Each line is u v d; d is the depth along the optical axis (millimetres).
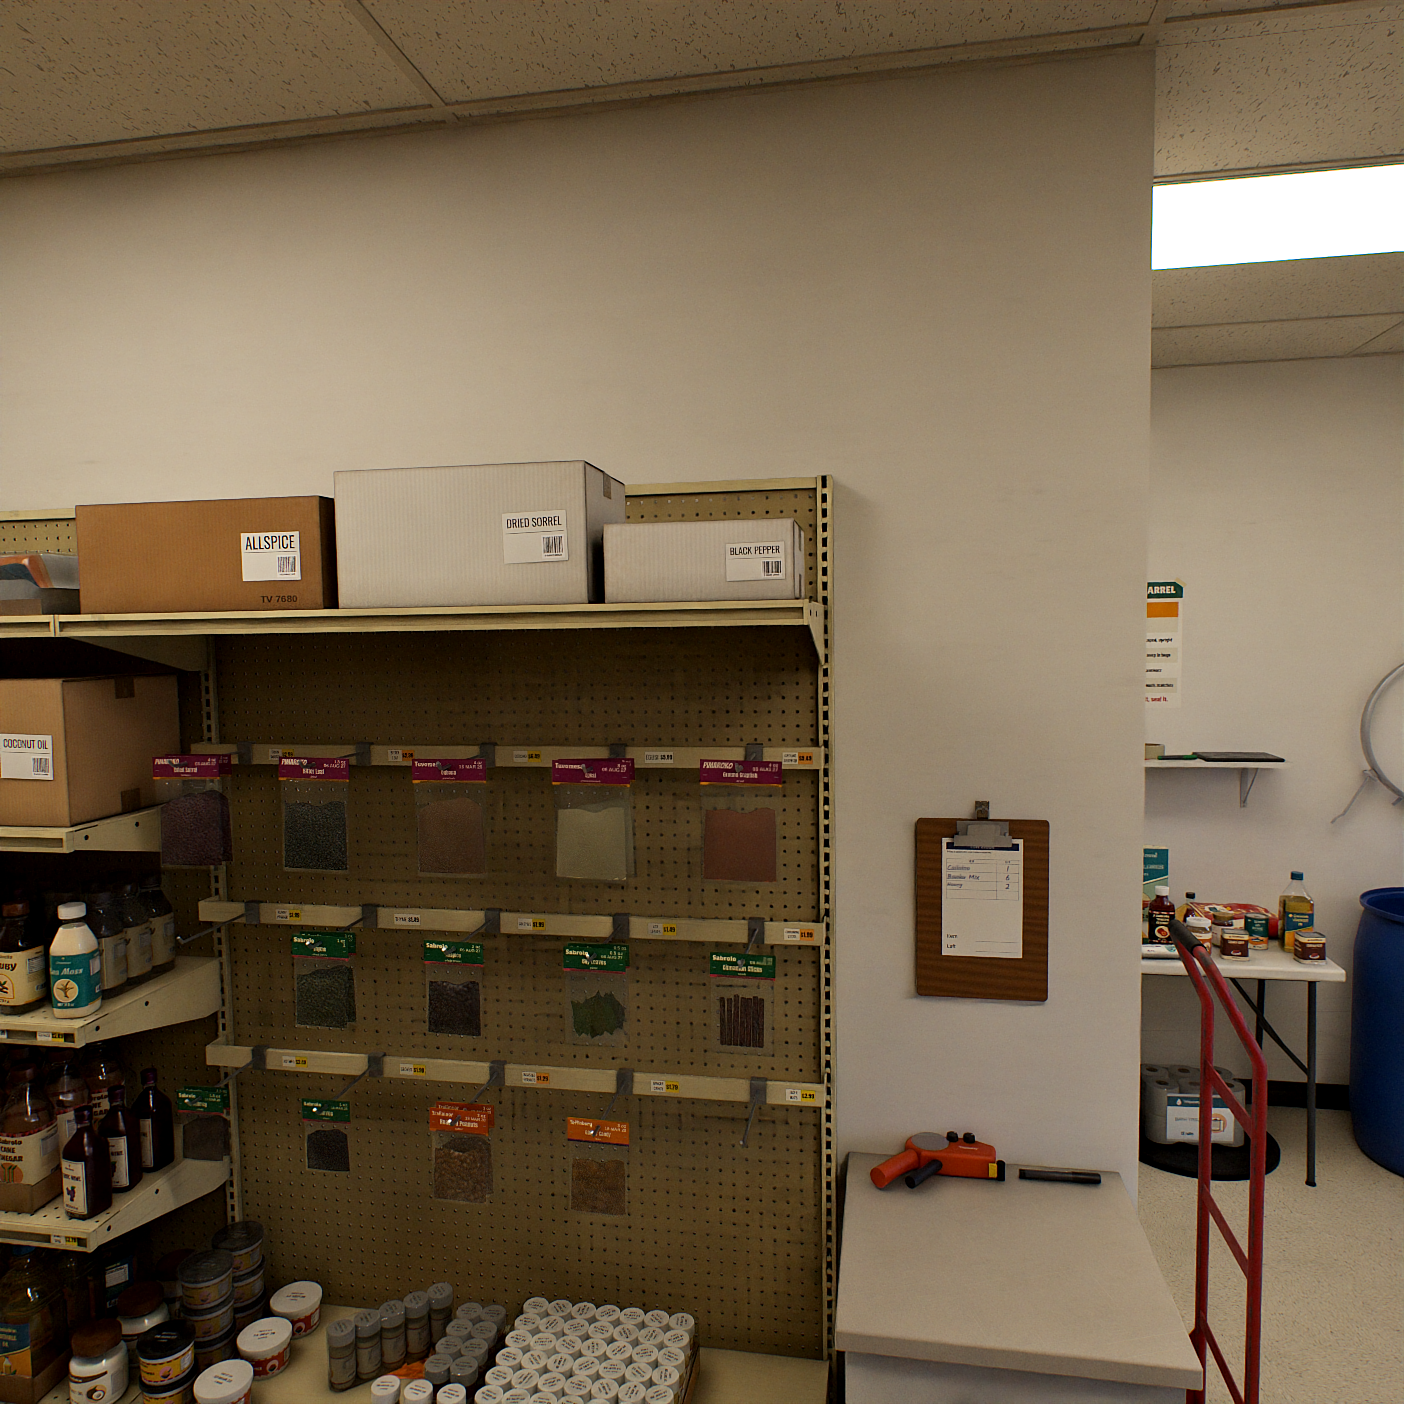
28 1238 1781
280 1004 2087
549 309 1943
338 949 1775
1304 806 3894
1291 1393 2500
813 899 1873
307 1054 2000
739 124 1855
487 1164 1776
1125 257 1755
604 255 1917
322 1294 2118
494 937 1992
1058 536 1807
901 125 1805
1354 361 3755
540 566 1553
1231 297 3064
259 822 2066
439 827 1718
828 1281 1909
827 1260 1904
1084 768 1827
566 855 1683
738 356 1885
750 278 1871
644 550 1522
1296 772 3890
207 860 1807
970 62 1759
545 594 1555
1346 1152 3630
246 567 1639
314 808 1756
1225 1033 4004
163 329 2091
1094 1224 1698
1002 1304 1501
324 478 2051
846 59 1739
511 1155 2018
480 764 1707
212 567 1650
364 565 1600
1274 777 3905
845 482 1867
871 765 1895
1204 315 3239
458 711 1972
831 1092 1879
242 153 2032
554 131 1917
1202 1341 2288
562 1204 2006
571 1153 1995
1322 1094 3952
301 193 2016
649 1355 1783
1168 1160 3565
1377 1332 2710
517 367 1962
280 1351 1903
